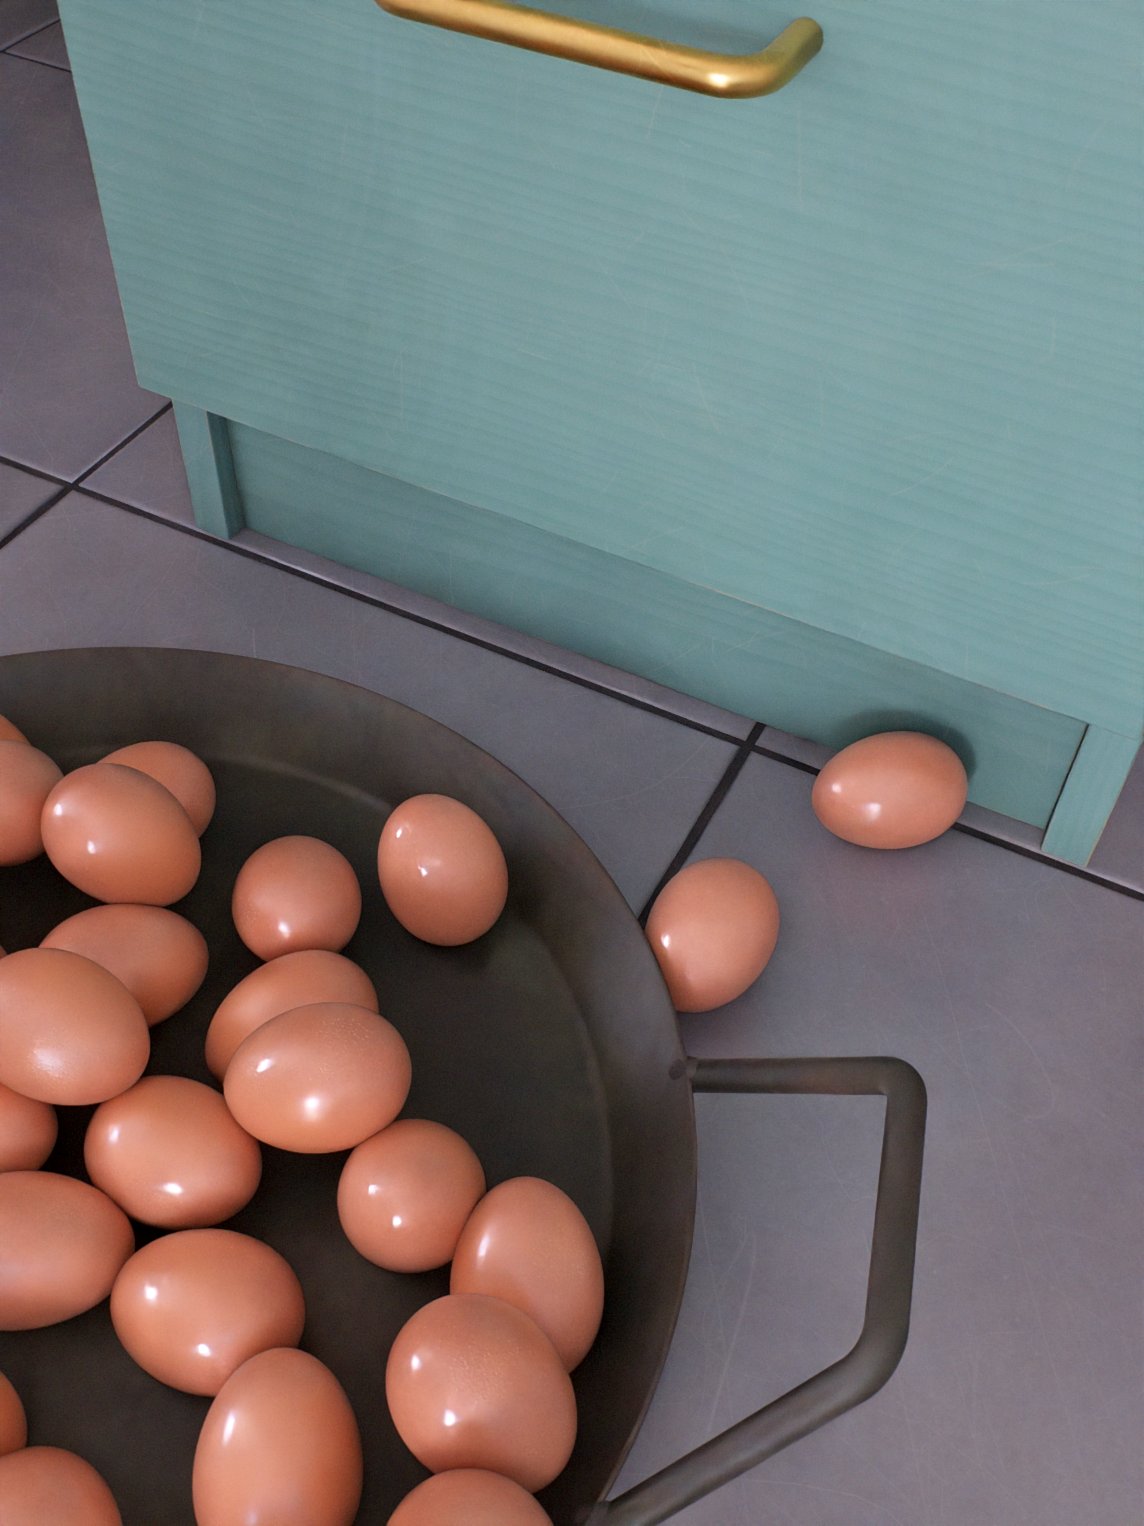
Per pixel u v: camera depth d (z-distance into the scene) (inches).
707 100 16.20
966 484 17.86
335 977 18.51
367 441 22.06
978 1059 19.95
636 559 21.13
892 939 21.20
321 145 18.94
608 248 17.99
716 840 22.30
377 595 25.65
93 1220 16.59
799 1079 16.48
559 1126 19.01
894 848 21.77
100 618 25.05
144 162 20.49
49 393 29.21
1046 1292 17.86
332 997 18.34
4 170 34.93
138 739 22.98
